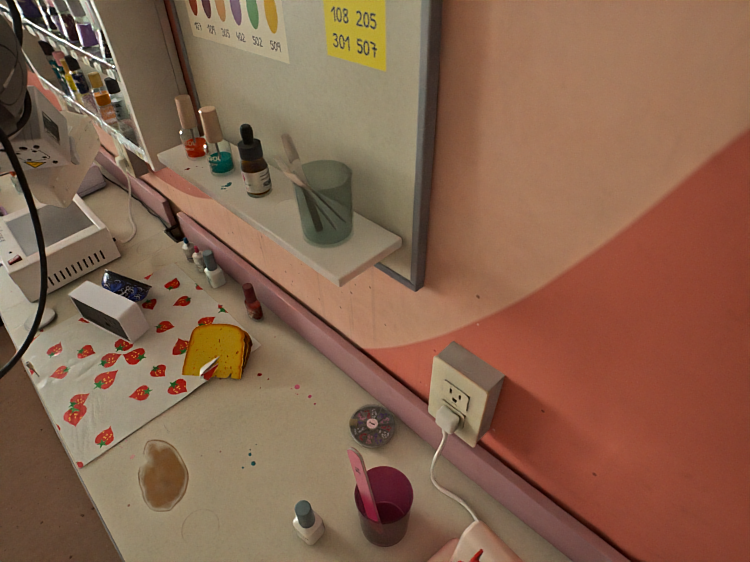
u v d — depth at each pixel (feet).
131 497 2.062
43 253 1.382
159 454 2.217
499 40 1.025
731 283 0.917
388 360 2.242
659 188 0.932
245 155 1.689
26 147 1.665
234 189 1.864
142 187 3.688
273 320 2.851
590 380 1.349
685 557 1.428
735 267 0.897
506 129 1.134
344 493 2.054
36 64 3.454
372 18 1.195
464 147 1.256
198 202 3.103
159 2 2.027
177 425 2.339
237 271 2.995
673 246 0.970
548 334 1.381
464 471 2.076
